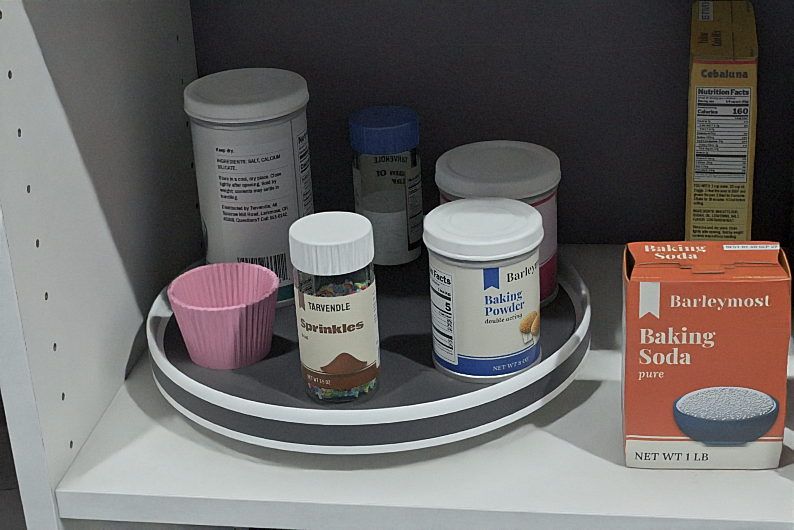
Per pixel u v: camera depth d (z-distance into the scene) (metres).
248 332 0.894
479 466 0.844
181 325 0.900
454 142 1.096
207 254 0.982
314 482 0.838
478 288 0.848
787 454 0.839
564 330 0.929
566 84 1.064
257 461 0.861
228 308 0.879
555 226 0.953
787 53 1.031
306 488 0.833
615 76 1.057
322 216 0.844
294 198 0.956
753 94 0.891
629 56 1.049
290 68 1.090
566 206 1.104
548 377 0.870
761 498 0.801
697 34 0.933
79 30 0.869
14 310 0.791
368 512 0.817
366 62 1.080
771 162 1.066
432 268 0.866
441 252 0.846
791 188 1.072
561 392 0.915
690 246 0.818
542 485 0.823
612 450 0.852
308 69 1.088
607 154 1.082
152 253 1.008
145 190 0.992
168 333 0.952
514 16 1.049
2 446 1.274
